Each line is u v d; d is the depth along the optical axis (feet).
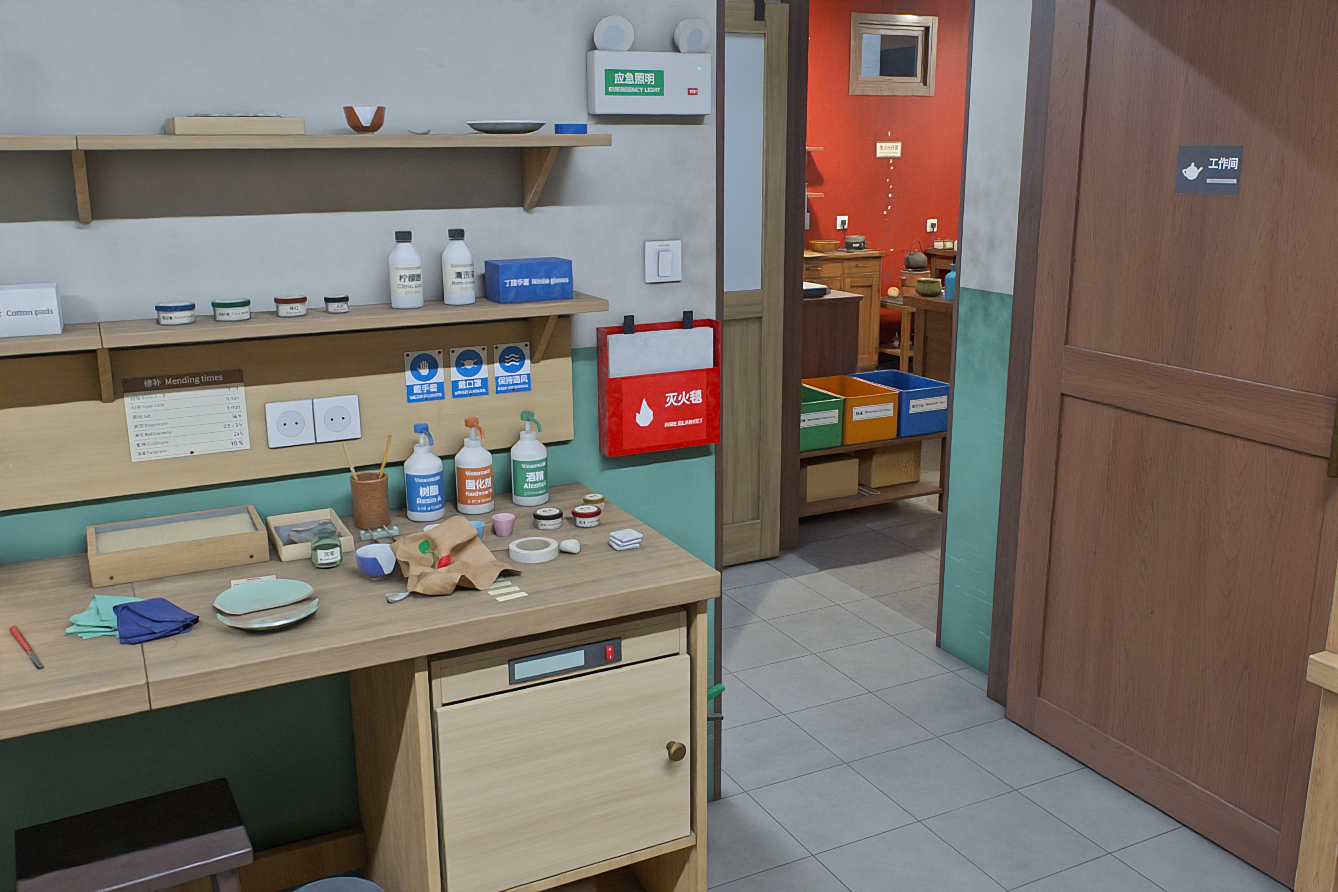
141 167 6.545
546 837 6.433
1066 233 9.324
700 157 8.084
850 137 26.294
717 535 8.814
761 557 14.689
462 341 7.533
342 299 6.850
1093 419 9.330
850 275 25.575
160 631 5.588
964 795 9.414
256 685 5.403
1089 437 9.390
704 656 6.633
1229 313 8.108
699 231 8.204
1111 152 8.862
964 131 10.922
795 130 13.886
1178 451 8.627
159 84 6.496
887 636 12.463
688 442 8.344
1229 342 8.134
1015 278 10.102
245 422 7.027
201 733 7.386
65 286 6.502
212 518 6.991
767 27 13.139
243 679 5.369
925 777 9.686
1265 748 8.253
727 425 14.078
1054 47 9.213
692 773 6.853
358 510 7.177
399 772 6.511
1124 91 8.689
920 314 21.745
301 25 6.758
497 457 7.886
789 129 13.847
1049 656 10.088
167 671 5.269
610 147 7.771
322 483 7.389
